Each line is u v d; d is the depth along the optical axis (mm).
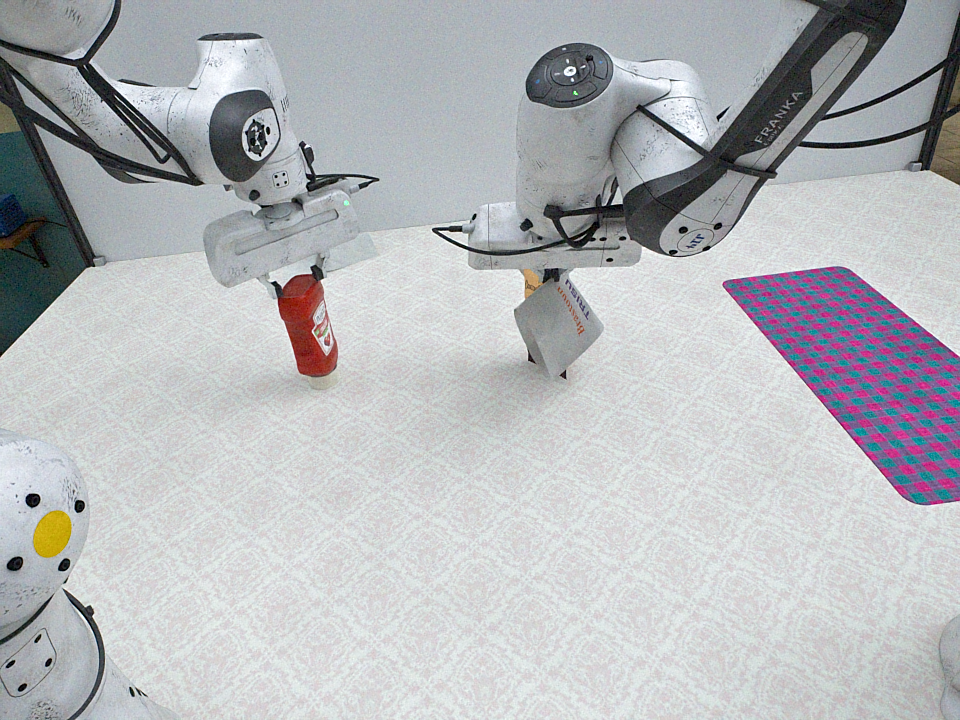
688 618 624
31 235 2263
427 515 763
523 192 639
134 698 511
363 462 849
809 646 590
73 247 2301
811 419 834
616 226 710
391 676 605
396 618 654
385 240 1433
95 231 1442
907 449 774
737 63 1331
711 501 739
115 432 953
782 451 793
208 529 778
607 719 554
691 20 1281
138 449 916
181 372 1070
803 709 545
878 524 691
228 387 1021
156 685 619
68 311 1296
